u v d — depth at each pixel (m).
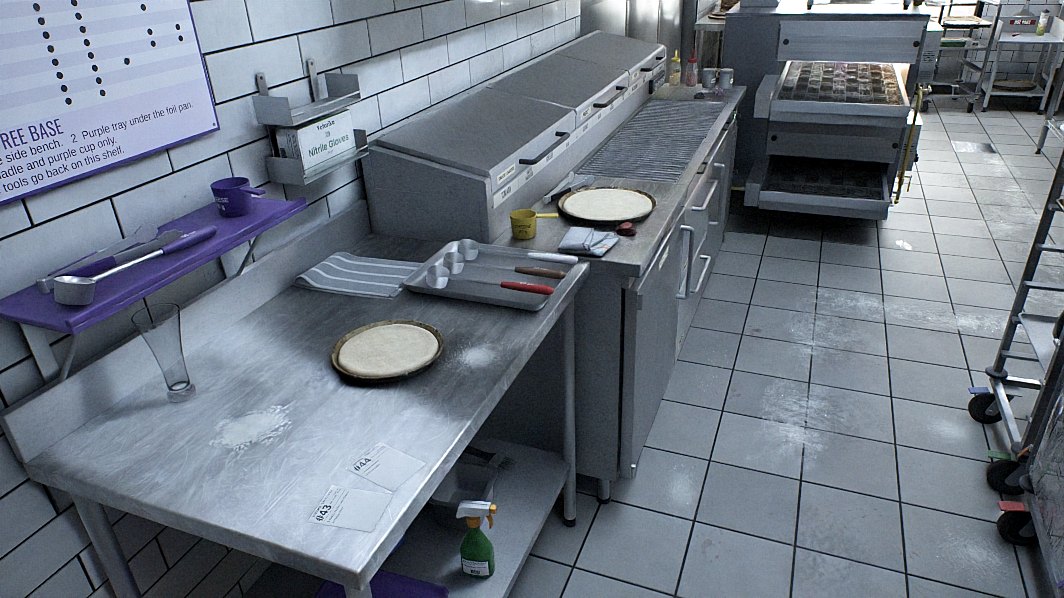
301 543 1.018
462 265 1.773
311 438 1.228
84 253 1.281
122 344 1.342
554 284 1.708
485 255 1.874
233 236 1.322
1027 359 2.421
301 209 1.490
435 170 1.904
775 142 4.264
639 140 2.815
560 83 2.741
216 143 1.527
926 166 5.172
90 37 1.217
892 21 3.771
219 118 1.524
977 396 2.553
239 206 1.434
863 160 4.126
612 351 1.955
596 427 2.100
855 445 2.503
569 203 2.169
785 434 2.571
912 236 4.078
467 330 1.537
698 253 2.870
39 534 1.278
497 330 1.532
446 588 1.686
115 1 1.250
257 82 1.612
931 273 3.657
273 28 1.634
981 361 2.935
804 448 2.502
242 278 1.605
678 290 2.508
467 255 1.834
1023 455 2.132
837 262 3.814
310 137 1.668
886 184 3.960
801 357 3.012
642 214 2.071
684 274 2.589
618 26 4.263
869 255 3.876
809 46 3.964
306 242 1.795
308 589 1.726
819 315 3.320
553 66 2.956
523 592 2.006
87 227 1.279
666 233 2.182
